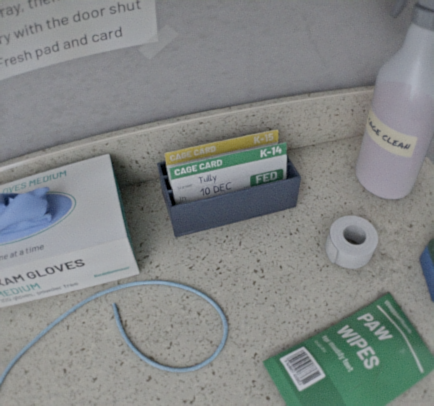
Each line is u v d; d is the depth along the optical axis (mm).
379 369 297
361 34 440
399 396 297
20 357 338
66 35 347
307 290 385
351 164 504
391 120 384
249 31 405
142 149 456
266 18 397
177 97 445
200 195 427
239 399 313
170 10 363
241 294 386
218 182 424
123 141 440
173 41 391
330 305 371
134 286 397
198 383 325
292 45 432
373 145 426
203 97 455
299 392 302
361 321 343
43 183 411
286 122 487
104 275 389
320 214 450
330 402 287
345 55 460
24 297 376
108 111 432
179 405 311
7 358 336
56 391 316
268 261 411
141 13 355
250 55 429
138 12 353
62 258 351
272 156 423
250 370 332
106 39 365
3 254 347
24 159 419
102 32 358
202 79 437
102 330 363
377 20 427
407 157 404
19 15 312
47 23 330
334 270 398
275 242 427
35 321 368
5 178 422
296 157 516
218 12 379
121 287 393
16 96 377
